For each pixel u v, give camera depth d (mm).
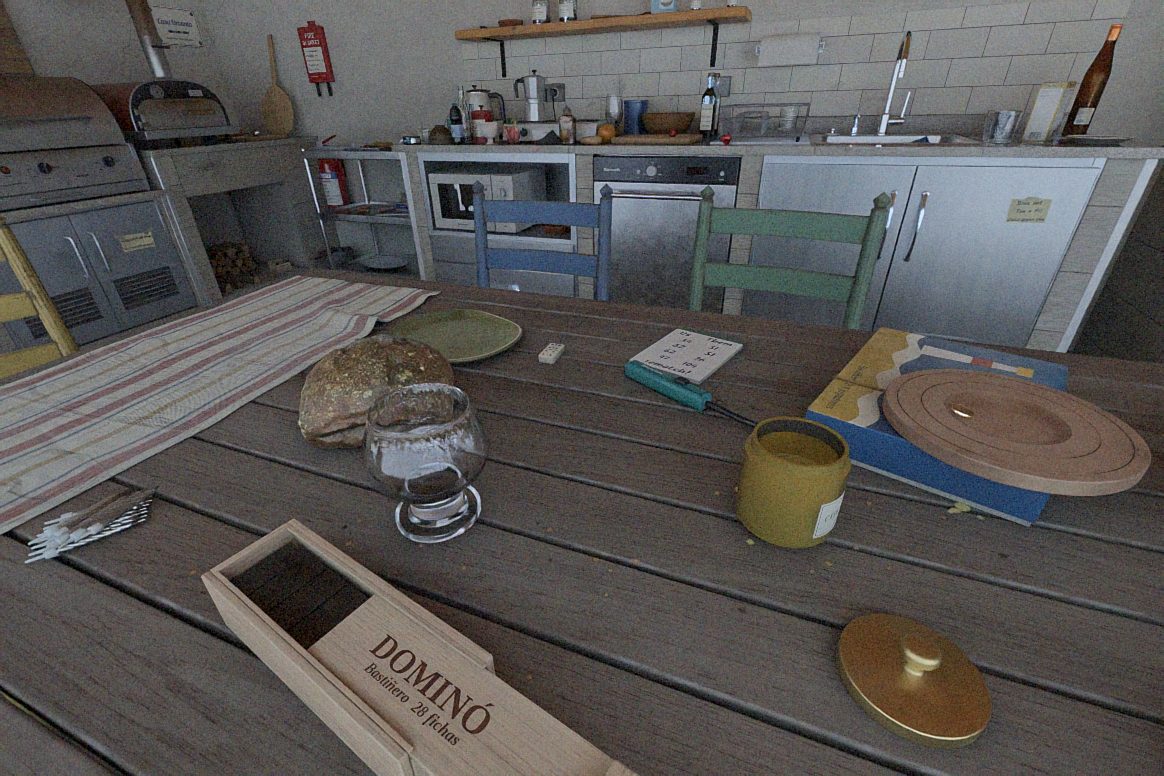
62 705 324
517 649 349
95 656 352
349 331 841
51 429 603
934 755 286
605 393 648
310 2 3055
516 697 273
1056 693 321
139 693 329
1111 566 395
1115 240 1679
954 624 356
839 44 2219
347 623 315
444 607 379
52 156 2312
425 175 2542
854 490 478
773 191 1974
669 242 2226
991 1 1996
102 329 2568
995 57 2056
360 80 3160
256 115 3580
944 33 2080
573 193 2296
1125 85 1963
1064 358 696
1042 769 279
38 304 1130
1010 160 1688
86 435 591
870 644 332
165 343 817
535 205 1266
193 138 3420
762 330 805
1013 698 312
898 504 461
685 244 2204
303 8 3089
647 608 374
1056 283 1790
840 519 446
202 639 362
